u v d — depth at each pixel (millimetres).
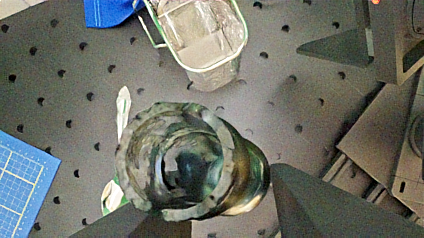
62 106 418
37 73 414
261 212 436
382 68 220
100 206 429
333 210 66
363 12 203
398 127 407
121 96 417
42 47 412
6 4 392
